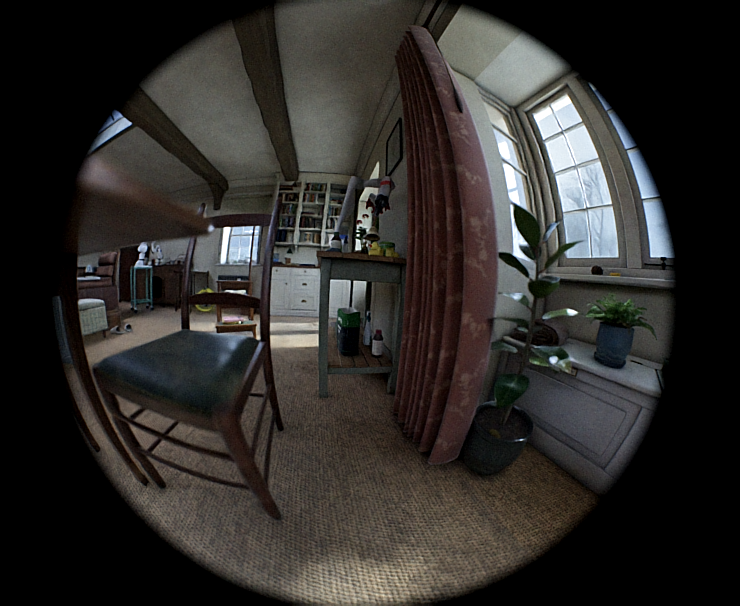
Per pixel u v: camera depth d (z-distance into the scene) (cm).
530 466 33.8
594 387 26.7
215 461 36.0
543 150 64.5
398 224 123.6
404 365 78.7
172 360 25.2
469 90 58.6
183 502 15.1
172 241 266.2
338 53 64.3
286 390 95.7
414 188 69.8
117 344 70.0
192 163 159.3
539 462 33.5
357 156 244.3
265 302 55.2
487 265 41.9
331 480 42.5
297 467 45.7
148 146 89.1
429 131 49.4
